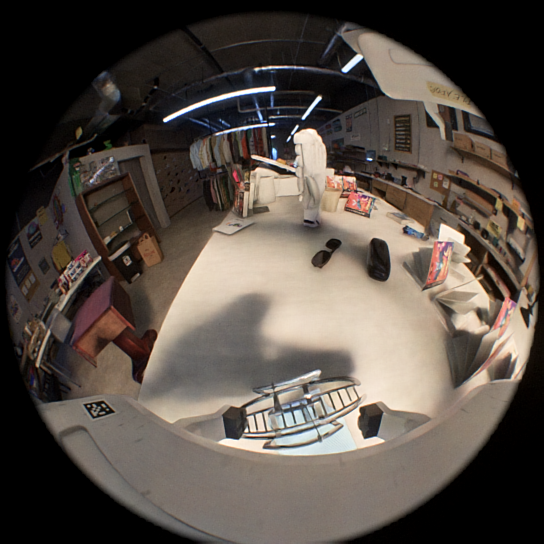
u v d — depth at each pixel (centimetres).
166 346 19.7
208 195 329.3
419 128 80.2
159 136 261.2
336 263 30.4
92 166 82.5
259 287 27.5
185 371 16.9
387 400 11.3
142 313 142.0
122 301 72.3
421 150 104.9
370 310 21.2
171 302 151.8
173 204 462.8
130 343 79.5
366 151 246.4
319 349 18.2
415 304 20.1
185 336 21.0
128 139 191.3
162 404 12.9
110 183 148.2
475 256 69.0
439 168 88.5
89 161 77.4
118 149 134.2
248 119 416.2
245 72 99.6
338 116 303.3
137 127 186.6
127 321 64.0
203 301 26.2
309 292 25.5
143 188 279.8
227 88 202.8
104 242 148.0
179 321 23.2
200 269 33.6
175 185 455.0
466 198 58.4
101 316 48.9
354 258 31.2
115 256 151.6
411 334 16.6
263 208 61.3
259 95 273.2
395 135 141.4
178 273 191.2
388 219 48.5
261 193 64.0
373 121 175.5
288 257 33.3
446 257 18.3
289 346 19.0
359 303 22.5
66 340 93.0
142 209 234.5
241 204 54.0
